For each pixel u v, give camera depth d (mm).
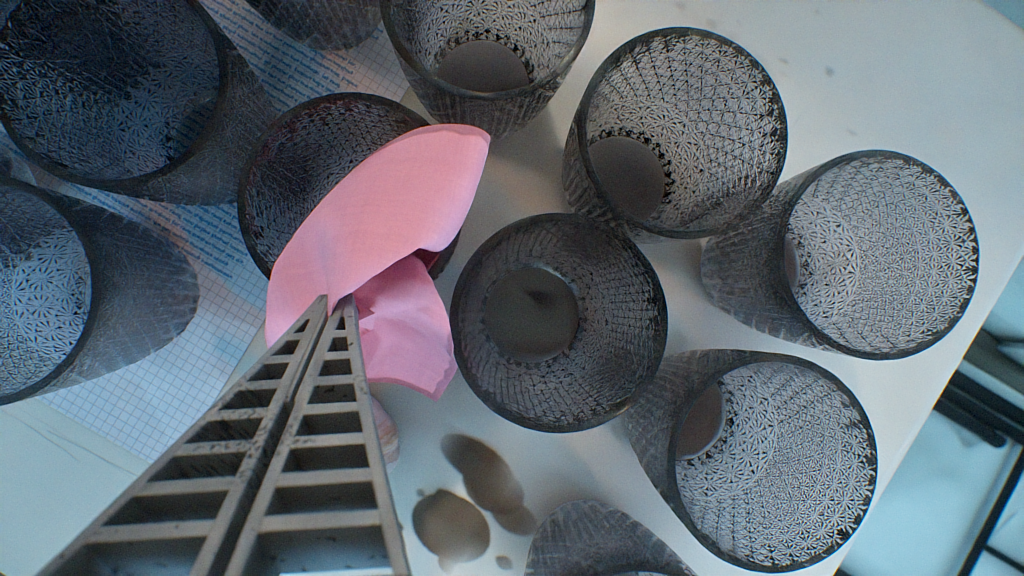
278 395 143
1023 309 973
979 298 324
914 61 327
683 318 313
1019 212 328
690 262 314
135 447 291
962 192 326
